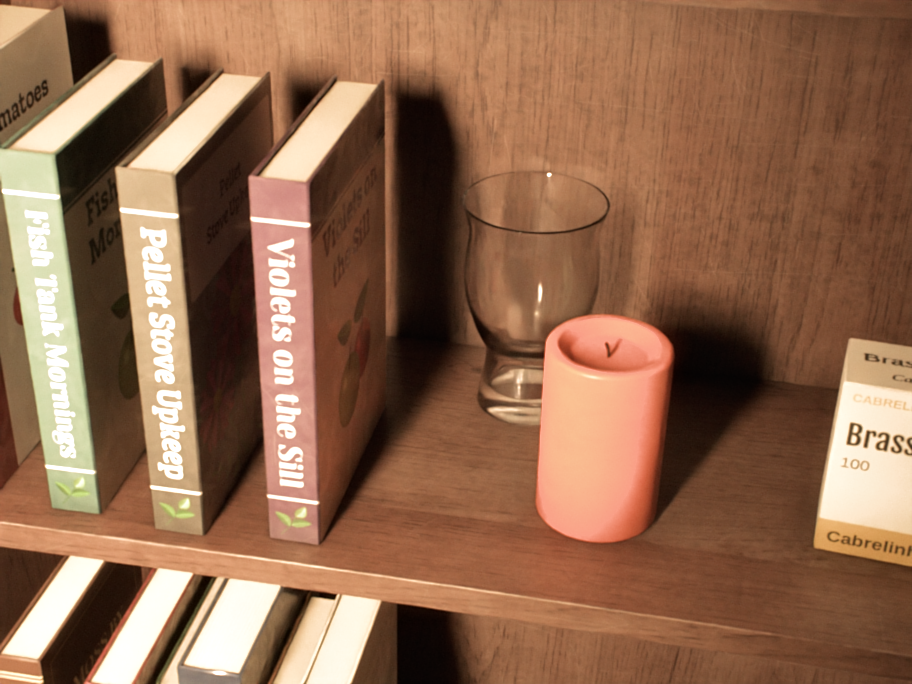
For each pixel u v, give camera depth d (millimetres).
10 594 1031
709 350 958
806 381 955
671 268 933
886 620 755
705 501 840
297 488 779
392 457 872
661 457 801
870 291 914
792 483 858
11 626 1039
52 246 731
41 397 782
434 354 979
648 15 853
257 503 829
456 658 1142
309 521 789
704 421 914
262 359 741
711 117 877
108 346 799
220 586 922
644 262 935
